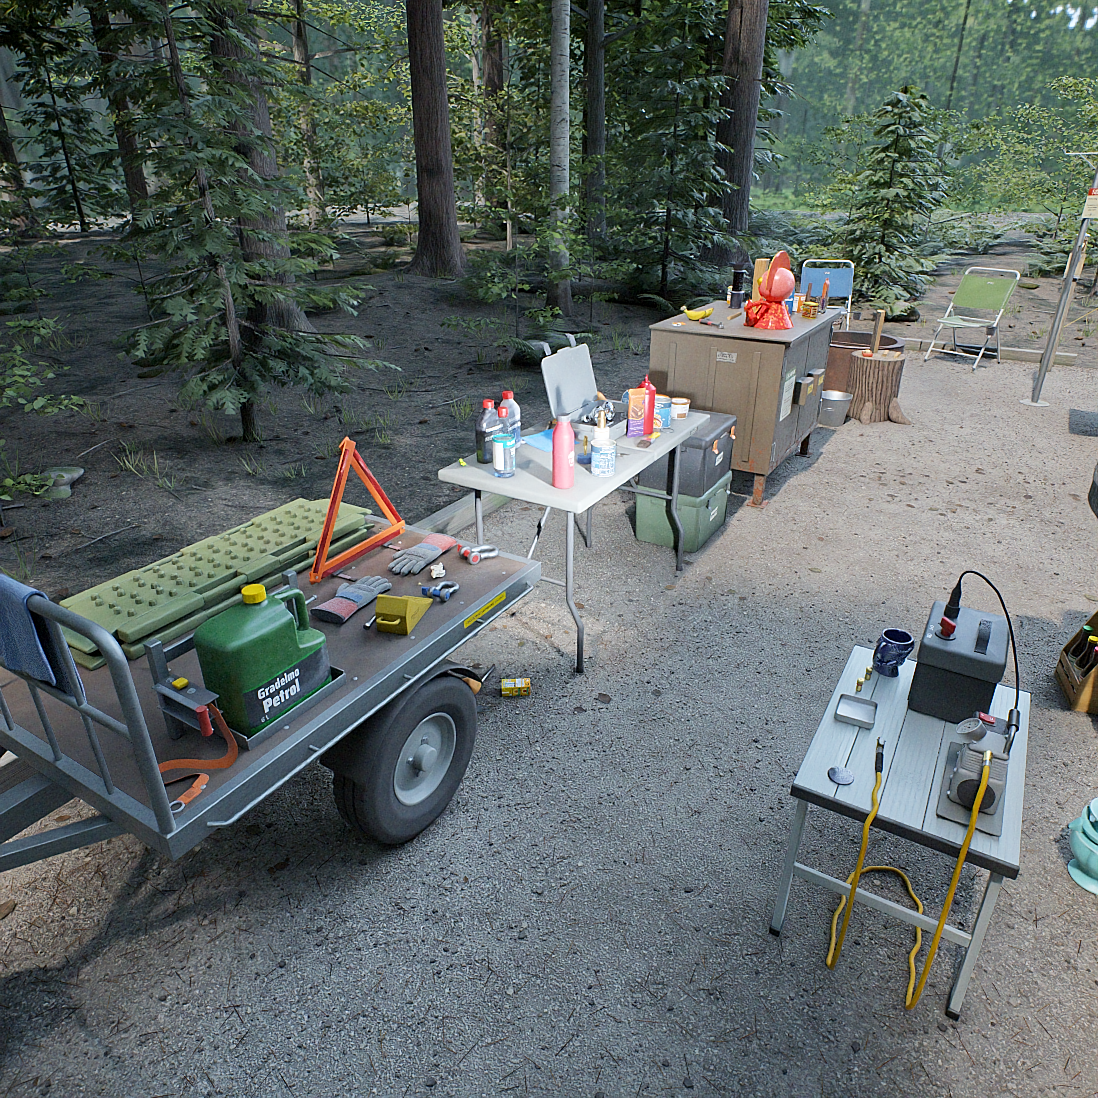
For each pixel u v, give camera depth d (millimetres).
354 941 1900
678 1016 1729
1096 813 1983
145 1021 1721
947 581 3573
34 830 2223
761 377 4079
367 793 1937
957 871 1546
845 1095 1580
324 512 2510
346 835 2204
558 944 1887
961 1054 1654
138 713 1299
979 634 1841
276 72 4593
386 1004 1755
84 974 1821
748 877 2071
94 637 1240
